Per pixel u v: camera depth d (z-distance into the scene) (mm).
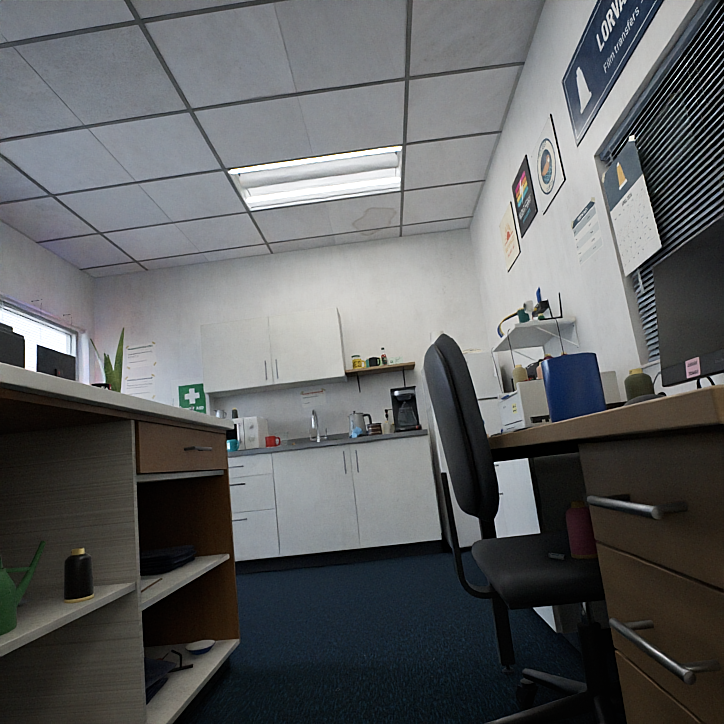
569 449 1747
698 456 475
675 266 1372
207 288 4867
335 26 2421
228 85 2716
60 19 2202
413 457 3875
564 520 1795
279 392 4641
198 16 2280
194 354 4756
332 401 4596
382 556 3826
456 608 2394
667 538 548
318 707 1550
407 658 1859
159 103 2784
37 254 4134
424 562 3525
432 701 1506
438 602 2527
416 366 4606
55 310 4290
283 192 3996
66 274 4510
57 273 4378
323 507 3849
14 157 3074
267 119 3015
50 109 2723
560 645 1807
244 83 2715
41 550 1089
